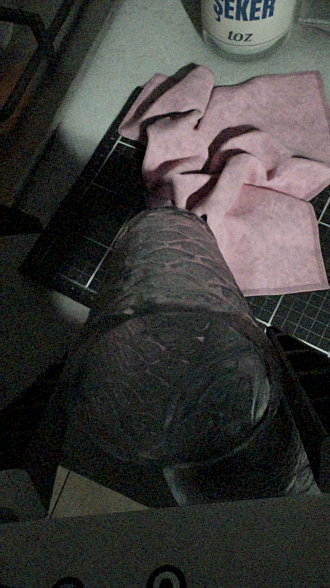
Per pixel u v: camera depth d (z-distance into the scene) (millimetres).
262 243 320
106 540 91
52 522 98
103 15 423
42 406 145
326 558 81
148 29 426
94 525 95
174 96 358
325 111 369
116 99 404
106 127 396
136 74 411
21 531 97
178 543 88
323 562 81
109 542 91
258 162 330
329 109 370
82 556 89
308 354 152
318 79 381
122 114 394
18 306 351
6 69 417
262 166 331
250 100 376
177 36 419
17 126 394
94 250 354
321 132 362
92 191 372
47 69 411
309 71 385
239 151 345
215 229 307
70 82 402
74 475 1156
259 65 396
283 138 363
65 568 87
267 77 386
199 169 339
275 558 83
